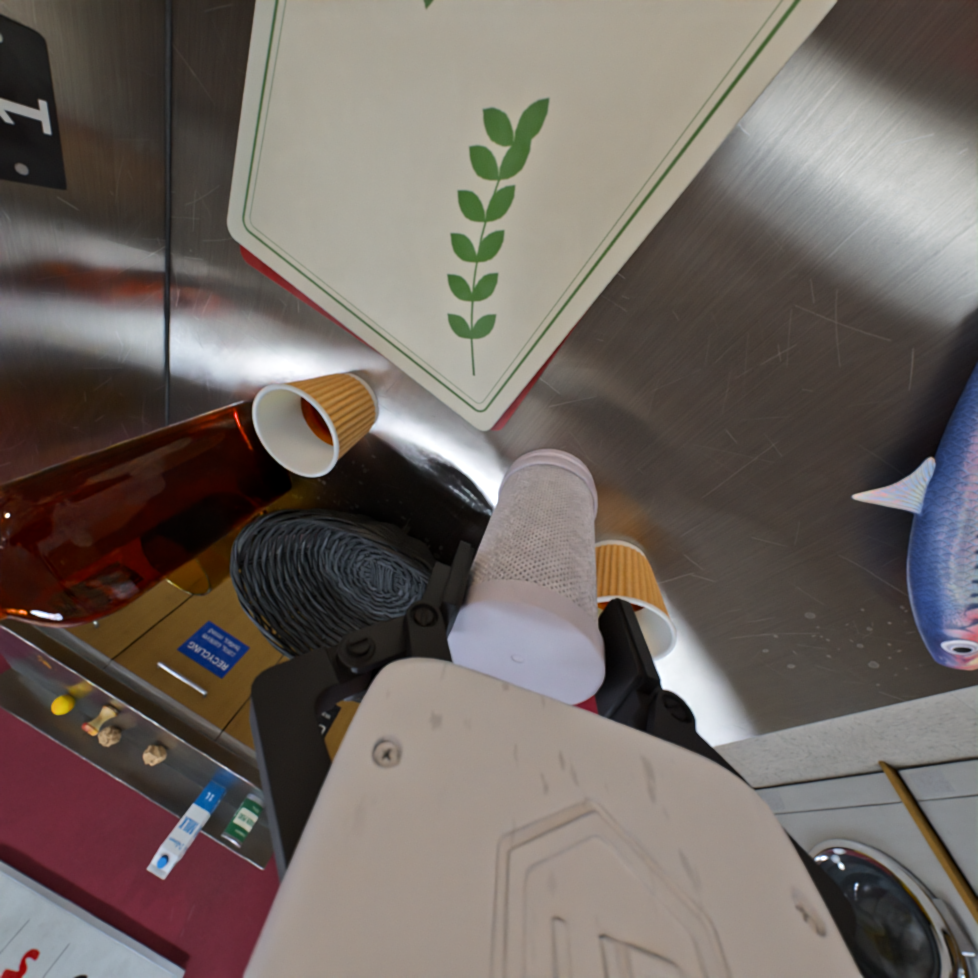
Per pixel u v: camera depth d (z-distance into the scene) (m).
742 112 0.132
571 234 0.166
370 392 0.249
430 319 0.206
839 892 0.083
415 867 0.051
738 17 0.122
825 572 0.219
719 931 0.054
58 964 1.068
